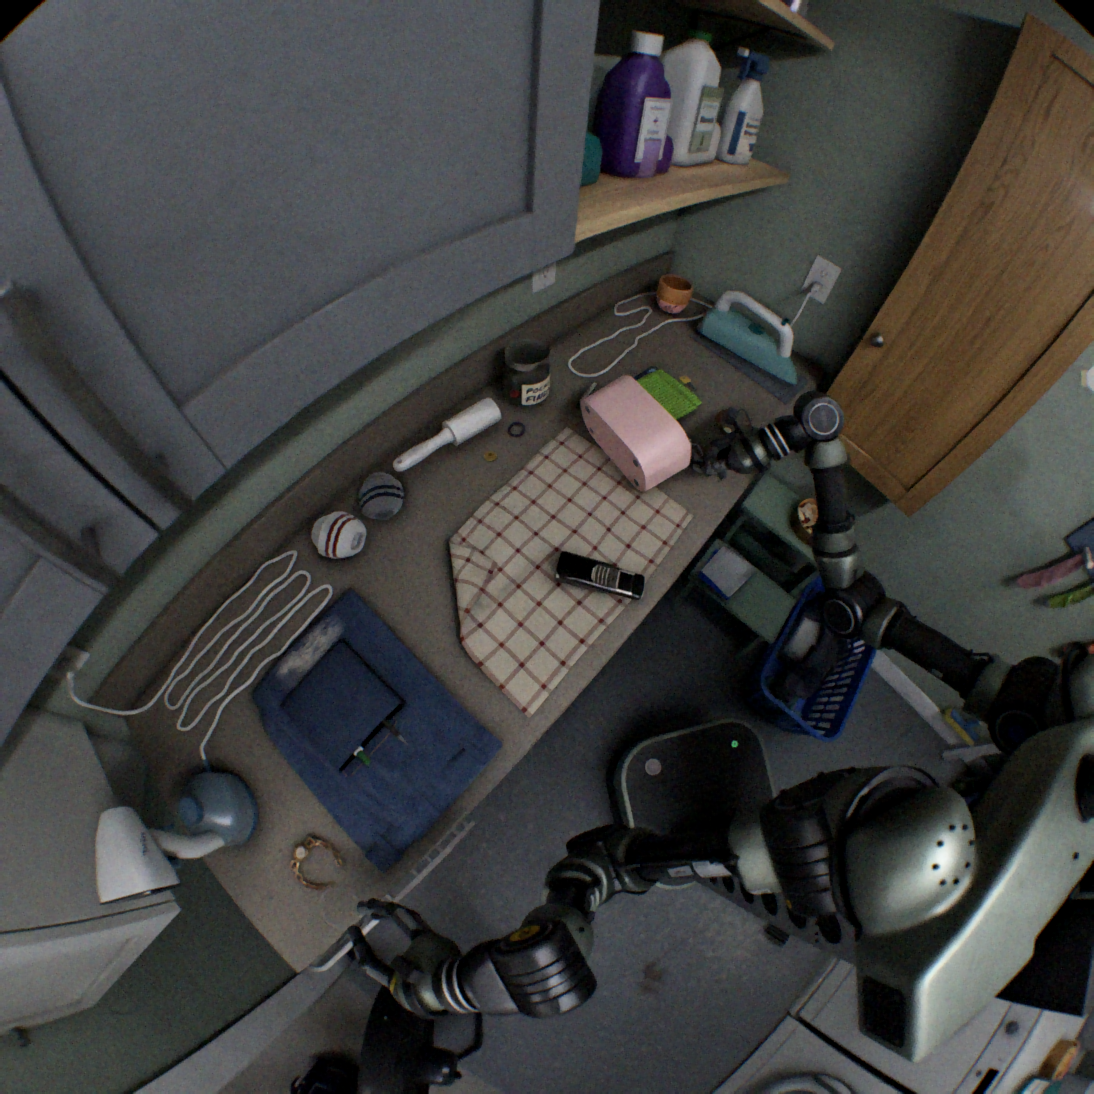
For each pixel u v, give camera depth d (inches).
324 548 26.41
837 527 25.80
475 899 48.73
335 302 9.06
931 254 20.05
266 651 25.26
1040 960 4.97
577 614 27.43
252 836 20.54
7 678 5.76
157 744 21.87
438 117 6.96
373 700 22.56
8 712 5.95
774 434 24.70
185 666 24.26
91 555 6.23
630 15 13.69
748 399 36.40
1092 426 18.87
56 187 2.28
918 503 36.01
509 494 30.59
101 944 9.65
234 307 7.23
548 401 34.50
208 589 24.29
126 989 14.19
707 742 49.03
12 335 3.15
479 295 12.67
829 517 25.91
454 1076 27.25
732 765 47.95
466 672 25.70
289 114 4.70
